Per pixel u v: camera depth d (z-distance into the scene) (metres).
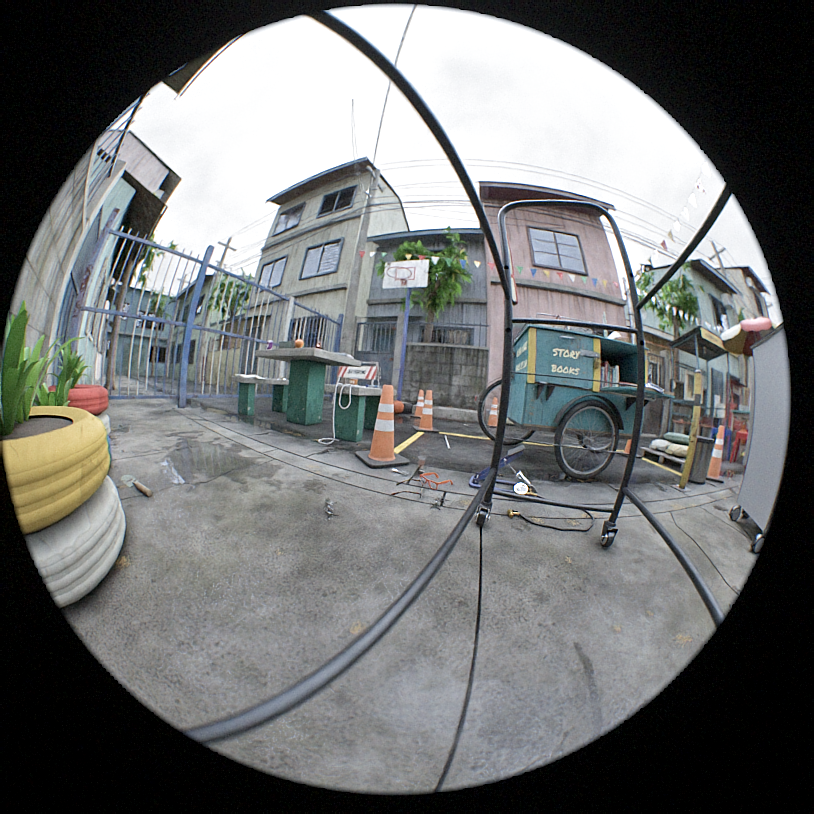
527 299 3.805
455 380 4.359
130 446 0.645
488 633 0.243
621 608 0.163
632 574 0.241
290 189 5.246
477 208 0.284
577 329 1.205
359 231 5.105
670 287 2.439
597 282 3.175
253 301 6.447
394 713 0.088
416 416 3.647
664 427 2.595
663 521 0.376
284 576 0.363
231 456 0.990
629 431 0.954
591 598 0.242
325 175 4.986
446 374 4.415
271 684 0.100
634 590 0.187
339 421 1.741
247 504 0.615
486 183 3.225
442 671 0.170
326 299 5.353
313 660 0.174
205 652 0.099
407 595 0.187
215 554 0.346
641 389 0.399
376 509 0.754
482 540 0.578
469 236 5.124
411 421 3.168
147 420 1.144
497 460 0.667
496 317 4.046
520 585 0.364
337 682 0.139
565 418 1.074
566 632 0.183
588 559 0.383
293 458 1.160
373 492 0.893
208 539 0.384
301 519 0.615
